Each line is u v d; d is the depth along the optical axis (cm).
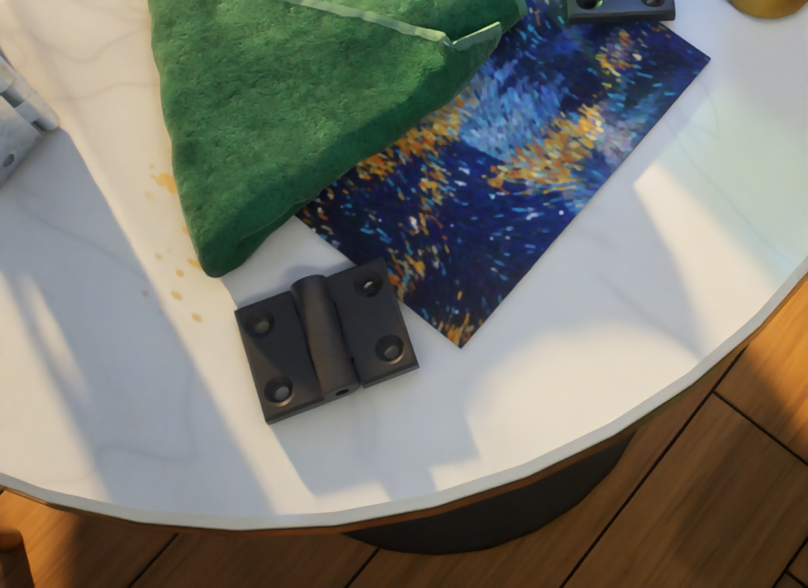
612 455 130.1
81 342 59.1
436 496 57.1
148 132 63.3
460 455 57.7
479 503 127.2
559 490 128.4
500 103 64.4
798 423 133.5
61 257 60.7
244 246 60.3
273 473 57.1
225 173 59.8
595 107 64.5
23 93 59.9
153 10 64.0
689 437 132.5
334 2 64.3
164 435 57.6
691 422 133.1
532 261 61.2
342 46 62.4
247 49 62.4
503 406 58.6
